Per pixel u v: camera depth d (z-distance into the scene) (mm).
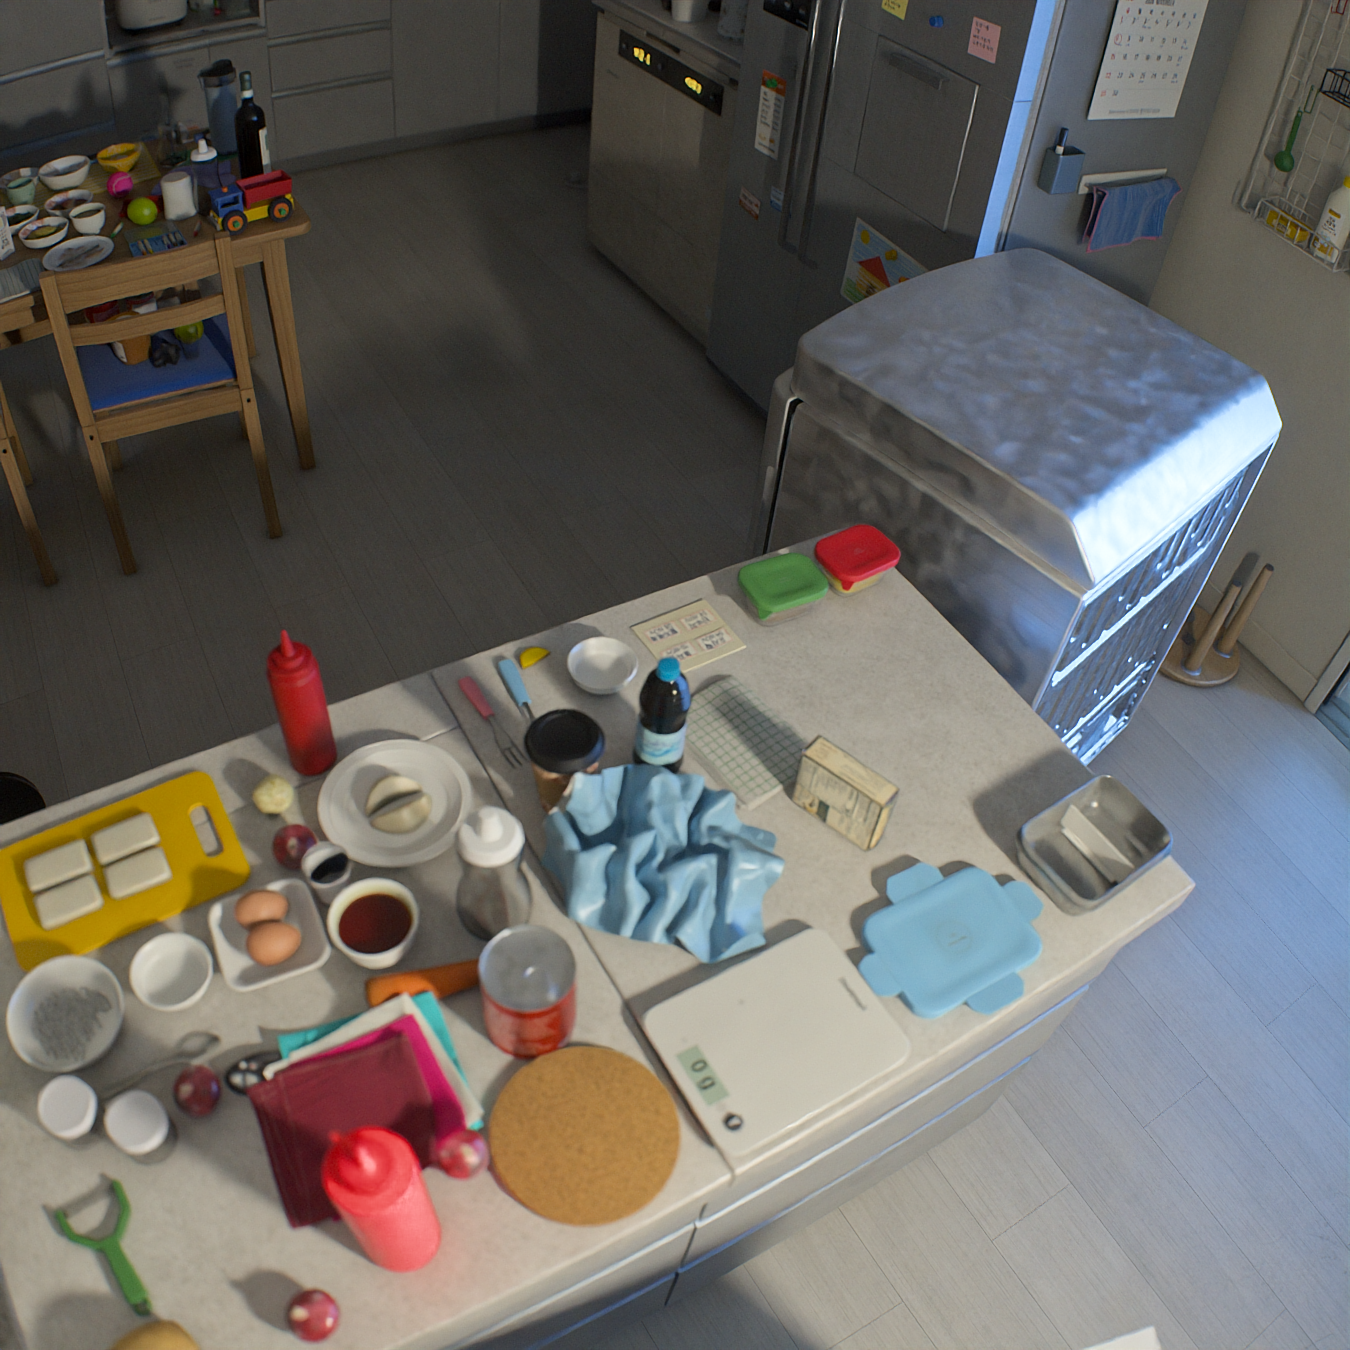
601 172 3645
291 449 3014
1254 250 2378
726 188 2887
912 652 1462
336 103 4087
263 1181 934
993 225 2175
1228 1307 1663
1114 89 2044
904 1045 1068
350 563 2724
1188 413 1740
